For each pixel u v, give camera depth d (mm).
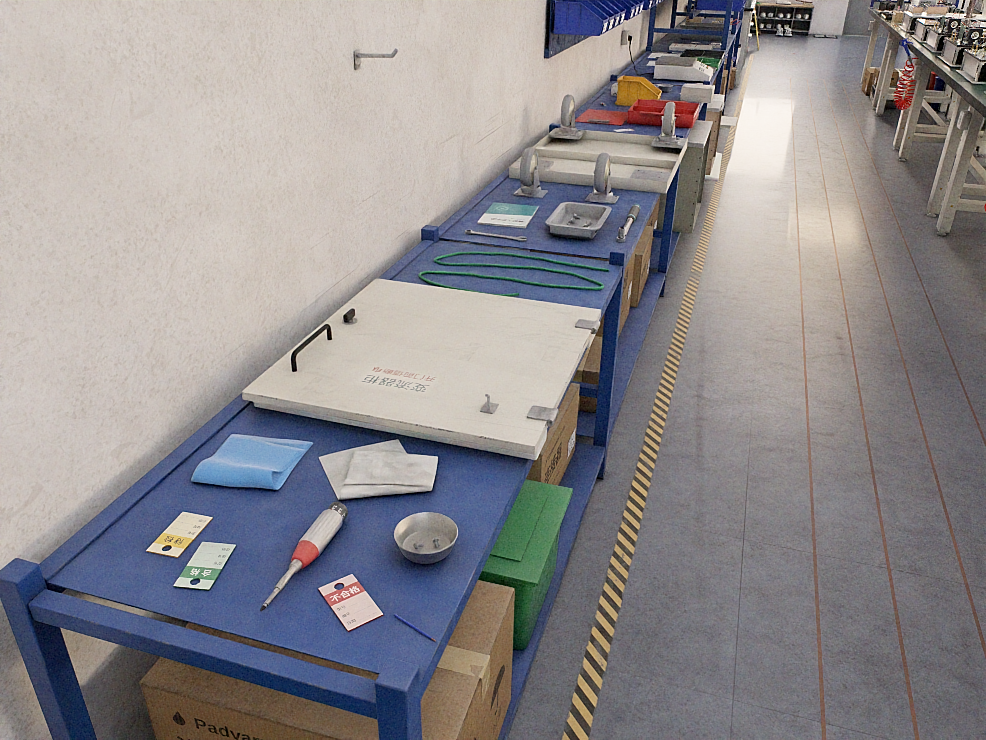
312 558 1113
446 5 2342
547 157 3162
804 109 7862
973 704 1781
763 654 1895
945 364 3201
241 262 1560
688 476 2512
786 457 2612
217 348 1529
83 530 1173
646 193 2759
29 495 1150
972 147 4325
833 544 2242
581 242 2312
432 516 1176
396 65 2084
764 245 4394
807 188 5402
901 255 4292
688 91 4261
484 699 1355
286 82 1611
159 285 1344
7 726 1178
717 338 3373
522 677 1677
